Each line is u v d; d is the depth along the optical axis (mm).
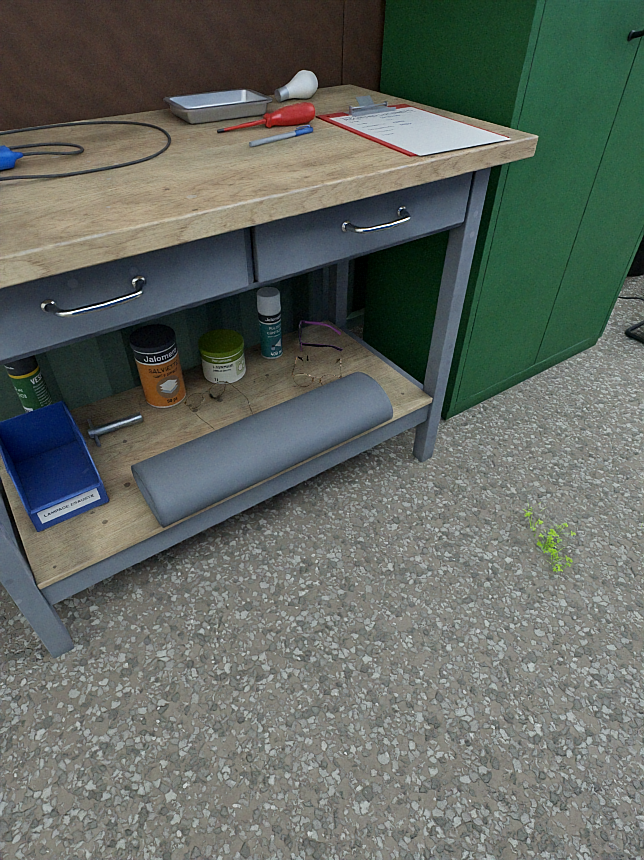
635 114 1409
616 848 927
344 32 1352
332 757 1030
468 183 1073
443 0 1201
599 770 1015
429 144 969
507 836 940
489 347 1643
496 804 974
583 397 1846
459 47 1212
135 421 1357
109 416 1392
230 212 761
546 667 1159
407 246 1595
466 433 1710
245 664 1162
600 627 1227
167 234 728
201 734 1059
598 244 1668
